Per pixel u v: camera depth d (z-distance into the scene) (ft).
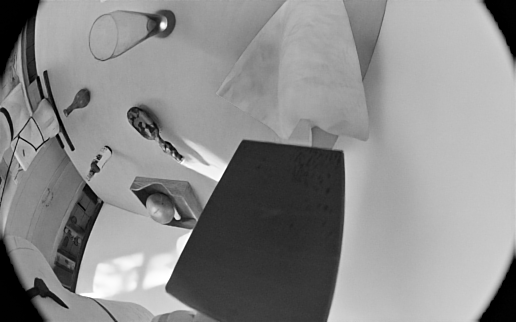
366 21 0.726
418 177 0.544
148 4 0.647
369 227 0.834
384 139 0.818
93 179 2.166
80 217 3.834
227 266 0.169
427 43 0.398
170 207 2.039
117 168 1.858
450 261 0.246
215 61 1.010
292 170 0.259
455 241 0.261
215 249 0.185
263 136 1.445
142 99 1.182
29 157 0.605
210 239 0.195
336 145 1.433
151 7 0.670
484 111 0.176
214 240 0.194
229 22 0.825
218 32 0.869
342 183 0.228
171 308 1.797
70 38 0.557
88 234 2.117
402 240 0.555
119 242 2.345
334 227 0.185
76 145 1.565
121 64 0.934
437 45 0.340
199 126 1.386
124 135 1.453
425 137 0.515
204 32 0.863
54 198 1.968
